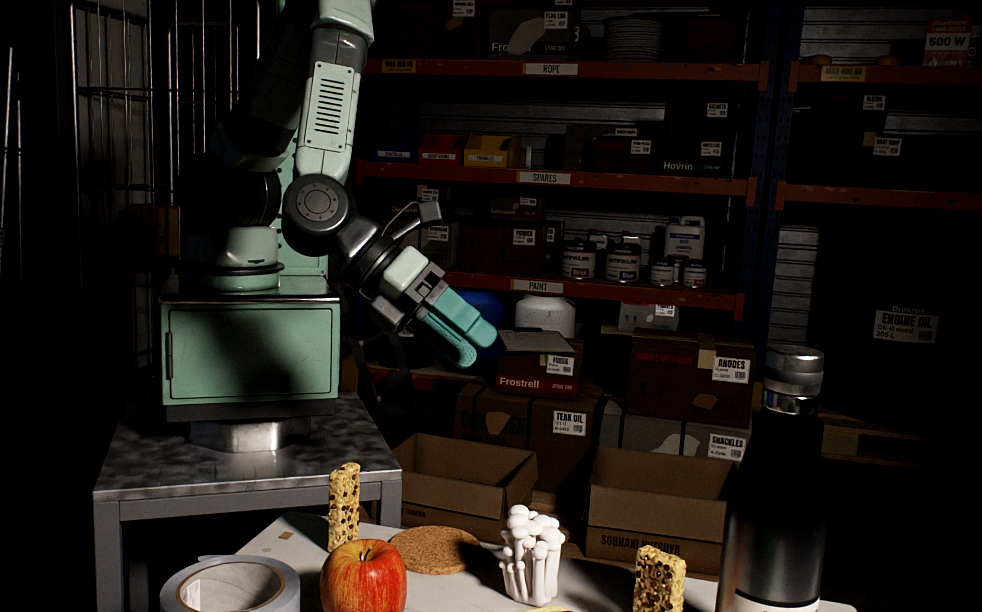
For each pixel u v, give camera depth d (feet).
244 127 3.606
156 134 9.688
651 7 13.836
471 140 12.234
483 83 14.025
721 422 7.723
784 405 1.940
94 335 8.973
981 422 11.262
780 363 1.936
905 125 13.067
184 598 2.165
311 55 2.934
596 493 6.758
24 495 8.654
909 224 10.781
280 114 3.581
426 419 11.933
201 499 3.542
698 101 11.081
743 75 10.652
